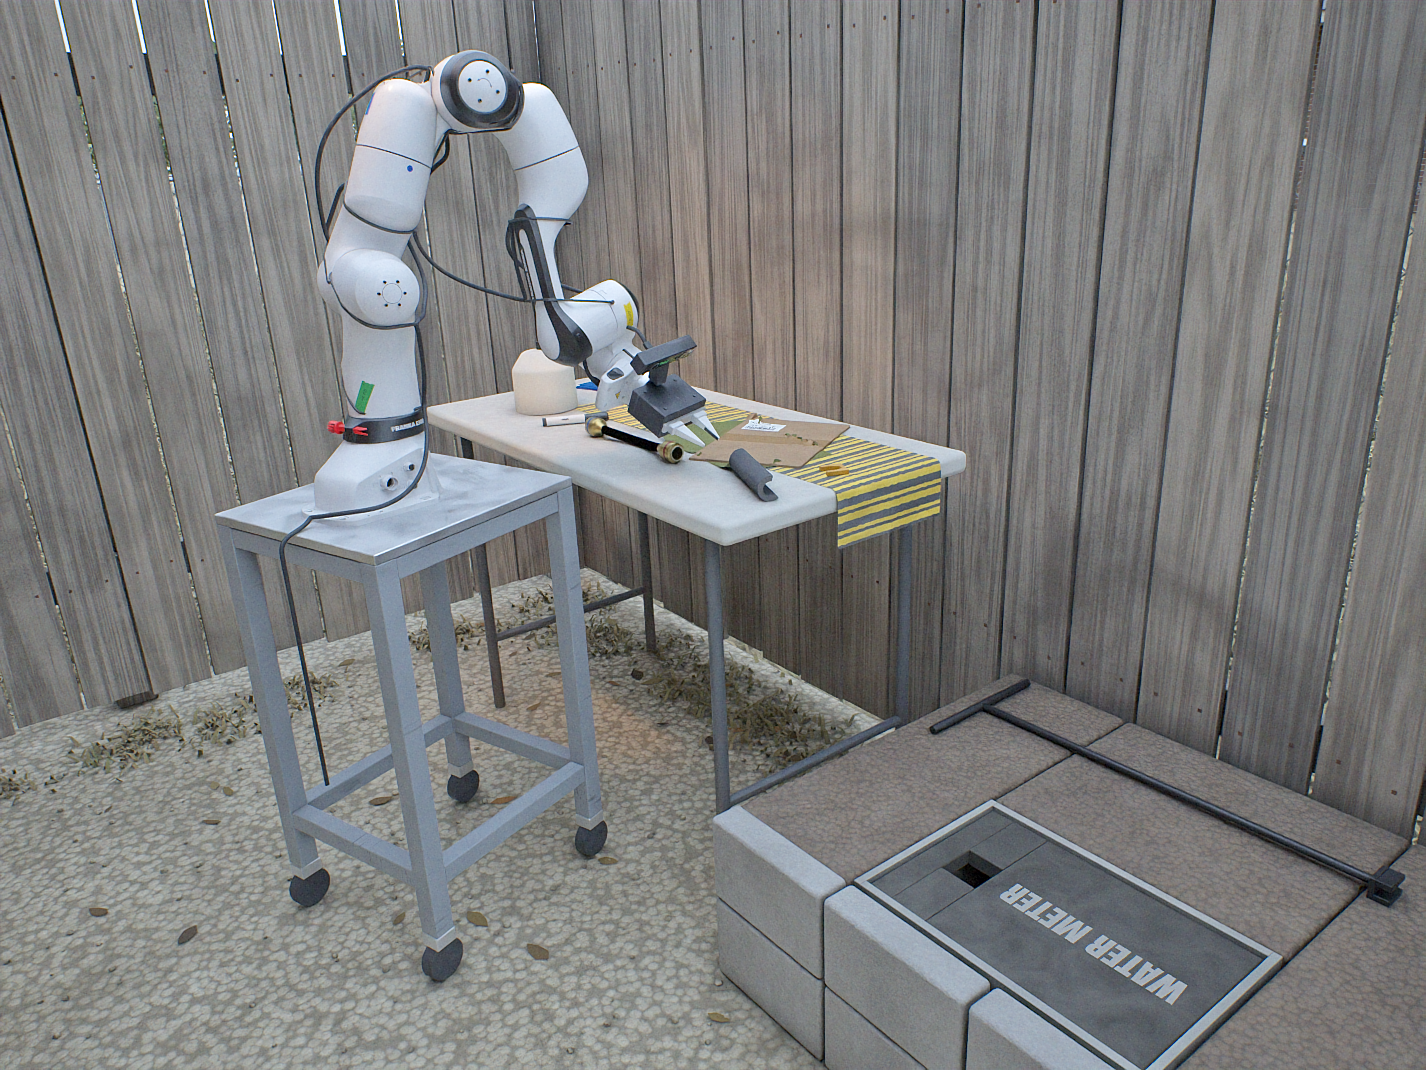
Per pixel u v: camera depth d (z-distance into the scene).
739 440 1.985
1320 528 1.519
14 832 2.190
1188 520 1.677
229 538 1.674
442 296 2.851
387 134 1.531
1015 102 1.741
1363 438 1.444
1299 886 1.432
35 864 2.086
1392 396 1.404
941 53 1.831
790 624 2.581
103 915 1.934
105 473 2.467
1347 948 1.321
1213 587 1.671
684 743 2.405
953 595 2.124
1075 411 1.796
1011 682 1.996
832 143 2.084
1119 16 1.580
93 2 2.229
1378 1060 1.163
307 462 2.742
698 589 2.869
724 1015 1.643
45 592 2.451
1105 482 1.786
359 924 1.881
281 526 1.607
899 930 1.379
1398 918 1.367
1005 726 1.849
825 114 2.079
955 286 1.931
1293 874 1.455
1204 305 1.572
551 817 2.159
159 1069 1.597
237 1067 1.594
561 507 1.780
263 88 2.461
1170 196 1.577
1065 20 1.638
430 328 2.853
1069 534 1.867
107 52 2.266
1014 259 1.817
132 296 2.409
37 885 2.024
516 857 2.041
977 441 1.979
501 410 2.327
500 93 1.531
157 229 2.406
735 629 2.780
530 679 2.730
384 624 1.509
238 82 2.427
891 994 1.369
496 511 1.655
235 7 2.386
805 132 2.134
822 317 2.227
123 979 1.778
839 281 2.162
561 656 1.892
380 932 1.859
